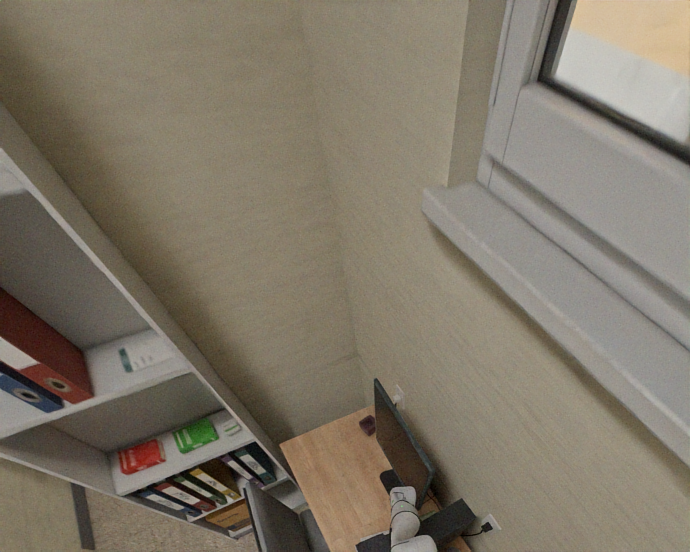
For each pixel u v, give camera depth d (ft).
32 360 2.019
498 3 1.022
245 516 5.432
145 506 3.792
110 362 2.557
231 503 4.726
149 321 2.137
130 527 6.069
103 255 1.855
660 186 0.877
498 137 1.220
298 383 4.195
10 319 1.990
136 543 5.946
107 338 2.628
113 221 2.119
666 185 0.866
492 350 1.697
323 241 2.855
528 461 1.893
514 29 1.006
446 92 1.207
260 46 1.811
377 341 3.293
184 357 2.466
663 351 1.041
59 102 1.659
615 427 1.249
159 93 1.782
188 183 2.137
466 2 0.994
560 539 1.989
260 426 4.555
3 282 2.069
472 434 2.378
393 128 1.559
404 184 1.689
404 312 2.416
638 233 0.972
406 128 1.482
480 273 1.503
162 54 1.684
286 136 2.172
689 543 1.203
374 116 1.643
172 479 3.797
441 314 1.972
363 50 1.488
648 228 0.945
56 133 1.733
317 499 3.667
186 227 2.323
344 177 2.242
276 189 2.386
